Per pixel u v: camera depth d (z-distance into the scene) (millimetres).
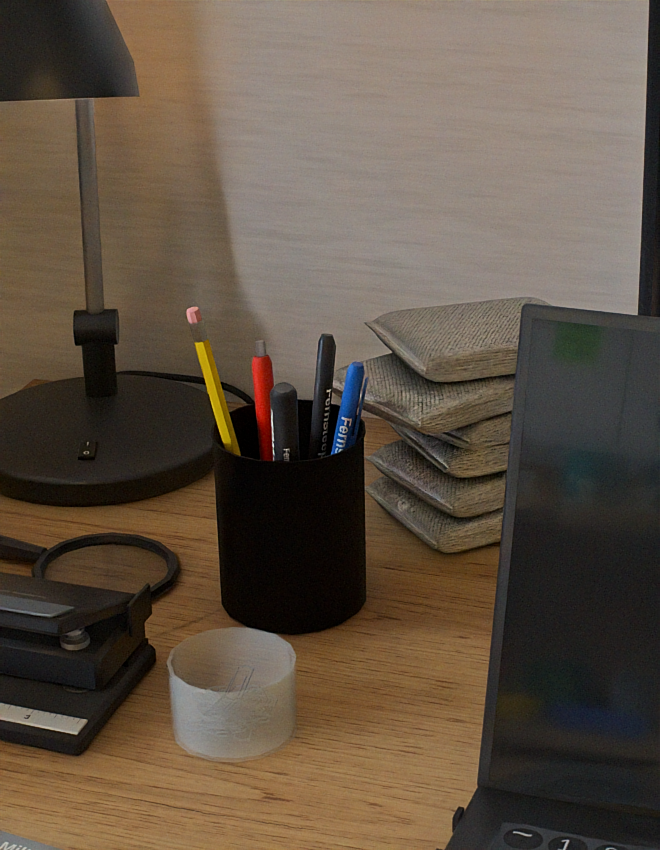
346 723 865
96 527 1062
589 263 1131
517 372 762
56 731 840
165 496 1099
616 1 1059
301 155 1165
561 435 758
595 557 760
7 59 689
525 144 1113
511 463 768
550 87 1094
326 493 915
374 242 1173
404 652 925
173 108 1181
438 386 978
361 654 924
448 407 960
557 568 766
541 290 1148
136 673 893
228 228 1203
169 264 1228
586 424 754
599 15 1066
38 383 1270
